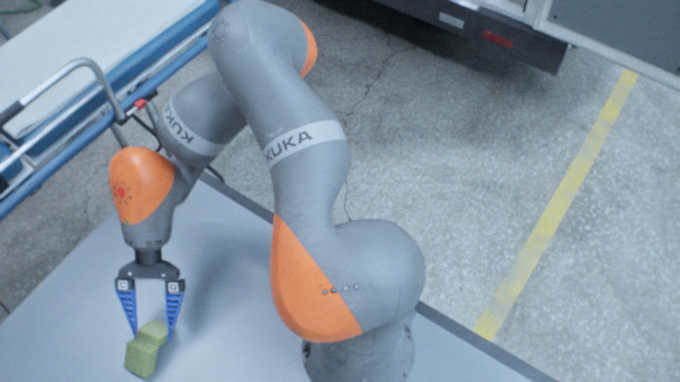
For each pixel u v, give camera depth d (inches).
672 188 88.32
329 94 104.06
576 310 76.68
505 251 82.87
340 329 29.62
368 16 117.85
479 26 88.39
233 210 52.58
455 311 77.58
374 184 91.25
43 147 49.41
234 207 52.78
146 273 42.24
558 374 71.46
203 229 51.45
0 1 131.08
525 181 90.38
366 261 29.33
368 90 104.28
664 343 72.94
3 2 130.65
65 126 50.47
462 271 81.23
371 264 29.31
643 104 99.88
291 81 31.40
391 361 38.81
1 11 128.22
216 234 51.07
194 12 58.07
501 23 85.21
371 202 89.16
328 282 29.05
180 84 107.69
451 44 111.38
